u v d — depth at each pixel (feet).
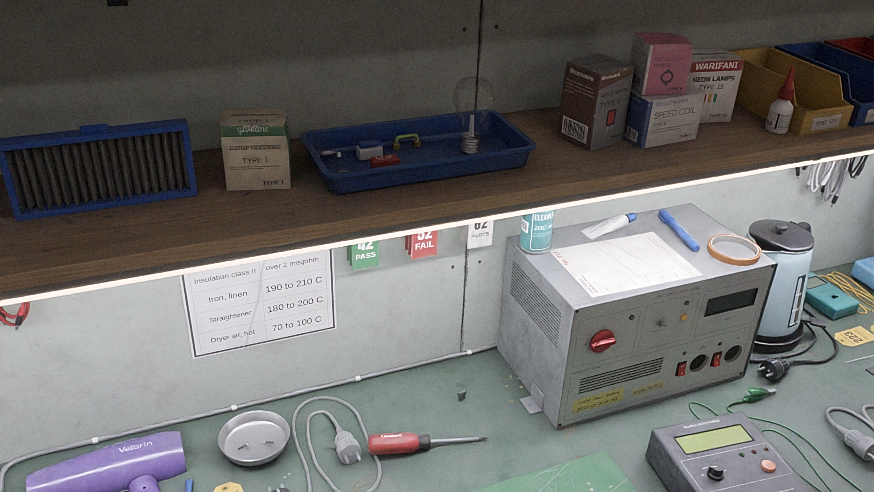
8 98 3.202
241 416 4.233
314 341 4.417
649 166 3.632
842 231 5.808
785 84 3.932
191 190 3.209
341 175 3.181
